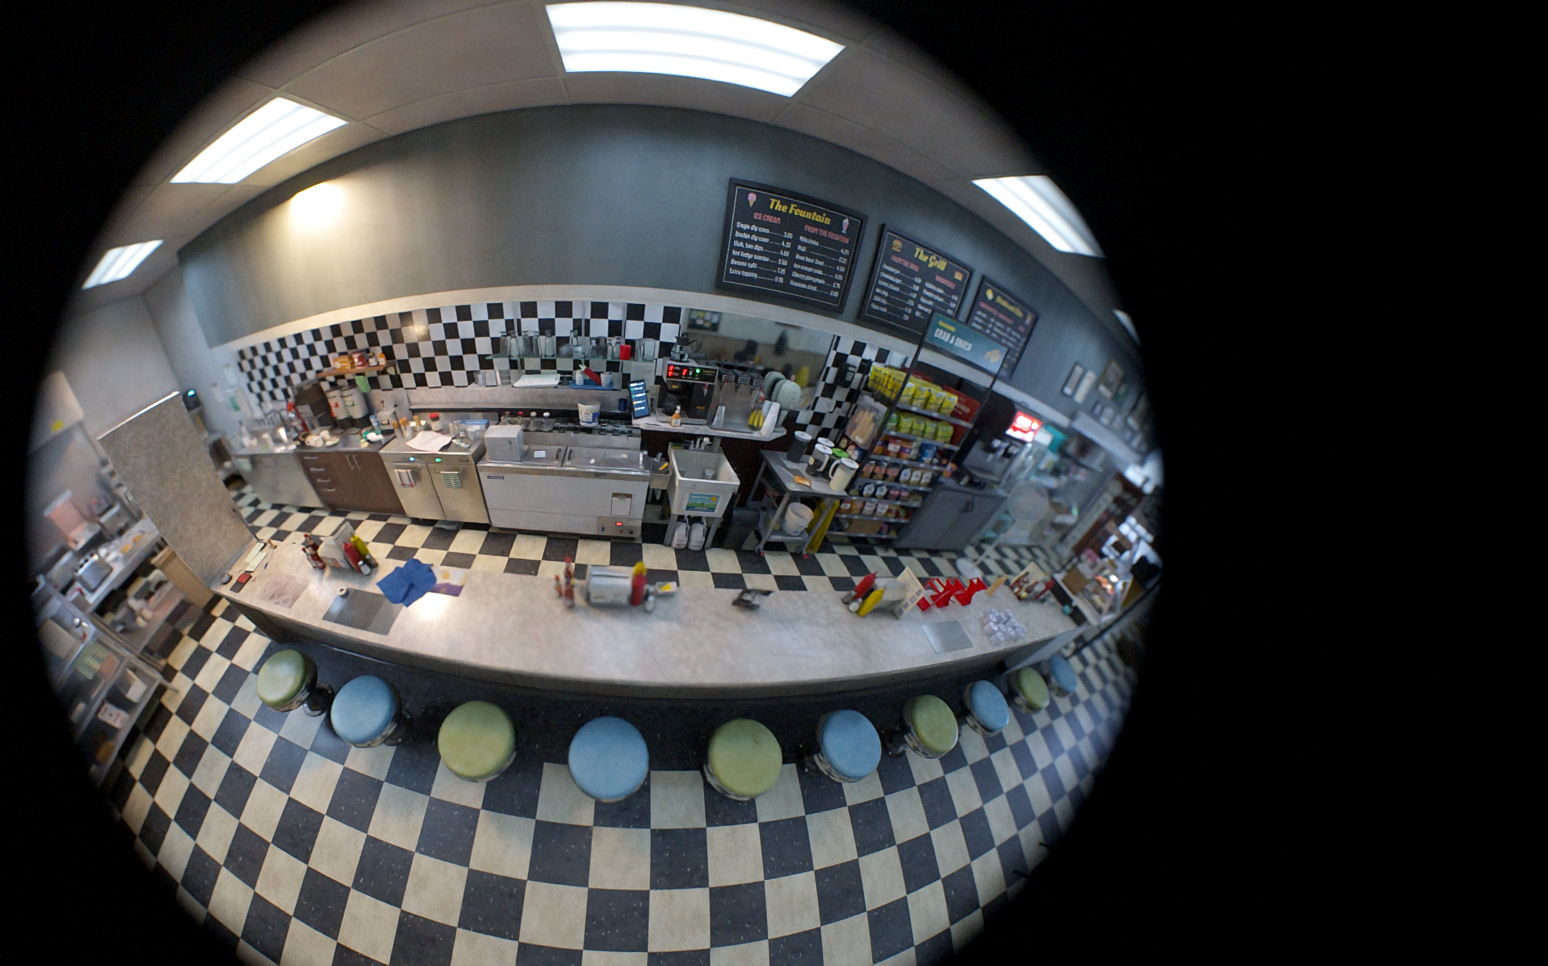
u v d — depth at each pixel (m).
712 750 1.204
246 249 1.447
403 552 2.636
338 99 0.638
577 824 1.220
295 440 2.377
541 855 1.094
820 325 1.773
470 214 1.517
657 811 1.268
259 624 1.643
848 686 1.574
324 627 1.236
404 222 1.522
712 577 2.524
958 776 1.068
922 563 2.603
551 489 2.459
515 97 0.972
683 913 0.870
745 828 1.162
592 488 2.420
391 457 2.365
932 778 1.121
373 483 2.683
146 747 0.856
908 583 1.274
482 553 2.673
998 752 1.070
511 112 1.101
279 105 0.498
